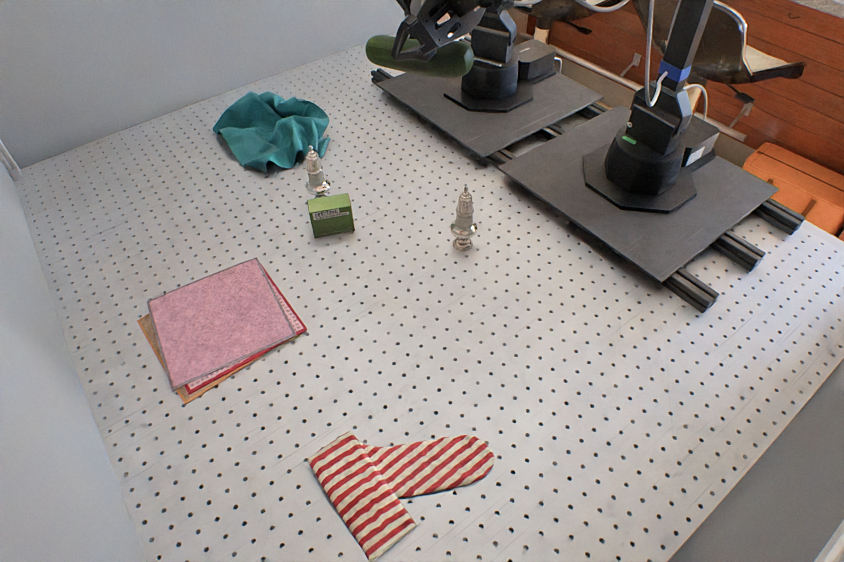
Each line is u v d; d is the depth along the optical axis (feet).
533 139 3.776
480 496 2.122
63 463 1.715
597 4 6.800
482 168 3.560
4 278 2.197
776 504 1.062
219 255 3.068
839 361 2.490
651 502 2.084
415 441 2.286
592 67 8.758
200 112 4.137
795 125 7.044
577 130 3.633
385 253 3.047
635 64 8.526
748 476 1.950
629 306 2.751
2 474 1.275
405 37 2.106
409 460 2.206
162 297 2.832
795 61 6.650
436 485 2.132
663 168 2.978
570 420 2.333
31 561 1.175
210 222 3.262
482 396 2.424
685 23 2.541
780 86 6.948
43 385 1.953
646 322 2.679
